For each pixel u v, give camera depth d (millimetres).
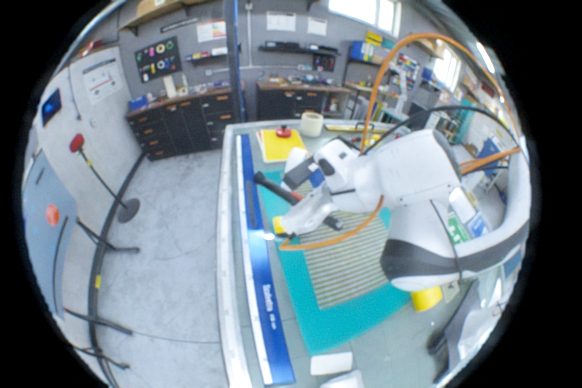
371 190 180
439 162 103
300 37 1691
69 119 573
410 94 2546
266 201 525
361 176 189
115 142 1500
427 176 116
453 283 285
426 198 133
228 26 525
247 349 256
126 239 1257
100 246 1099
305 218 243
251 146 766
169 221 1451
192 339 785
